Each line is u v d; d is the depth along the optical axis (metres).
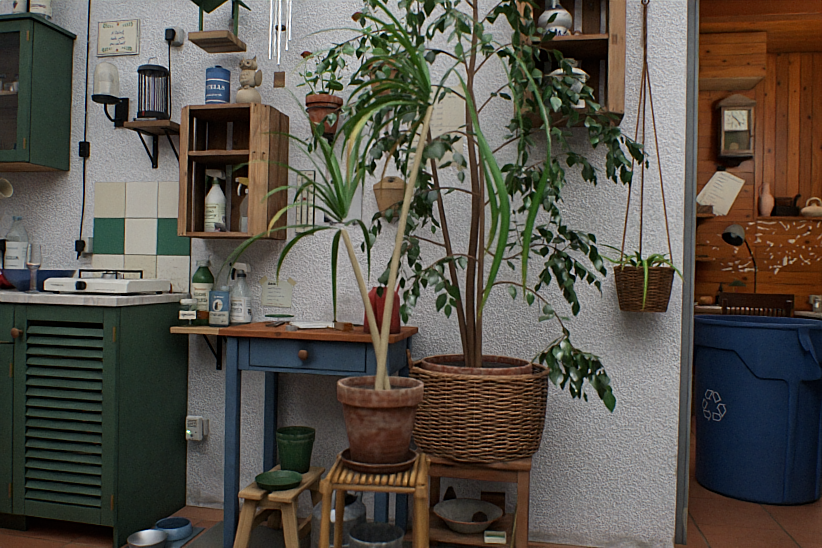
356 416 1.604
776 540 2.411
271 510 2.372
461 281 2.433
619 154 2.072
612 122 2.082
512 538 2.012
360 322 2.511
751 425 2.810
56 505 2.241
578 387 1.933
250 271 2.539
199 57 2.647
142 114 2.525
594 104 2.029
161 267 2.668
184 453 2.632
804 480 2.782
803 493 2.784
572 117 2.082
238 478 2.218
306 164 2.555
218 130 2.617
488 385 1.919
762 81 5.124
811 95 5.053
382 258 2.493
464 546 2.312
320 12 2.545
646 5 2.277
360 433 1.607
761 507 2.764
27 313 2.264
